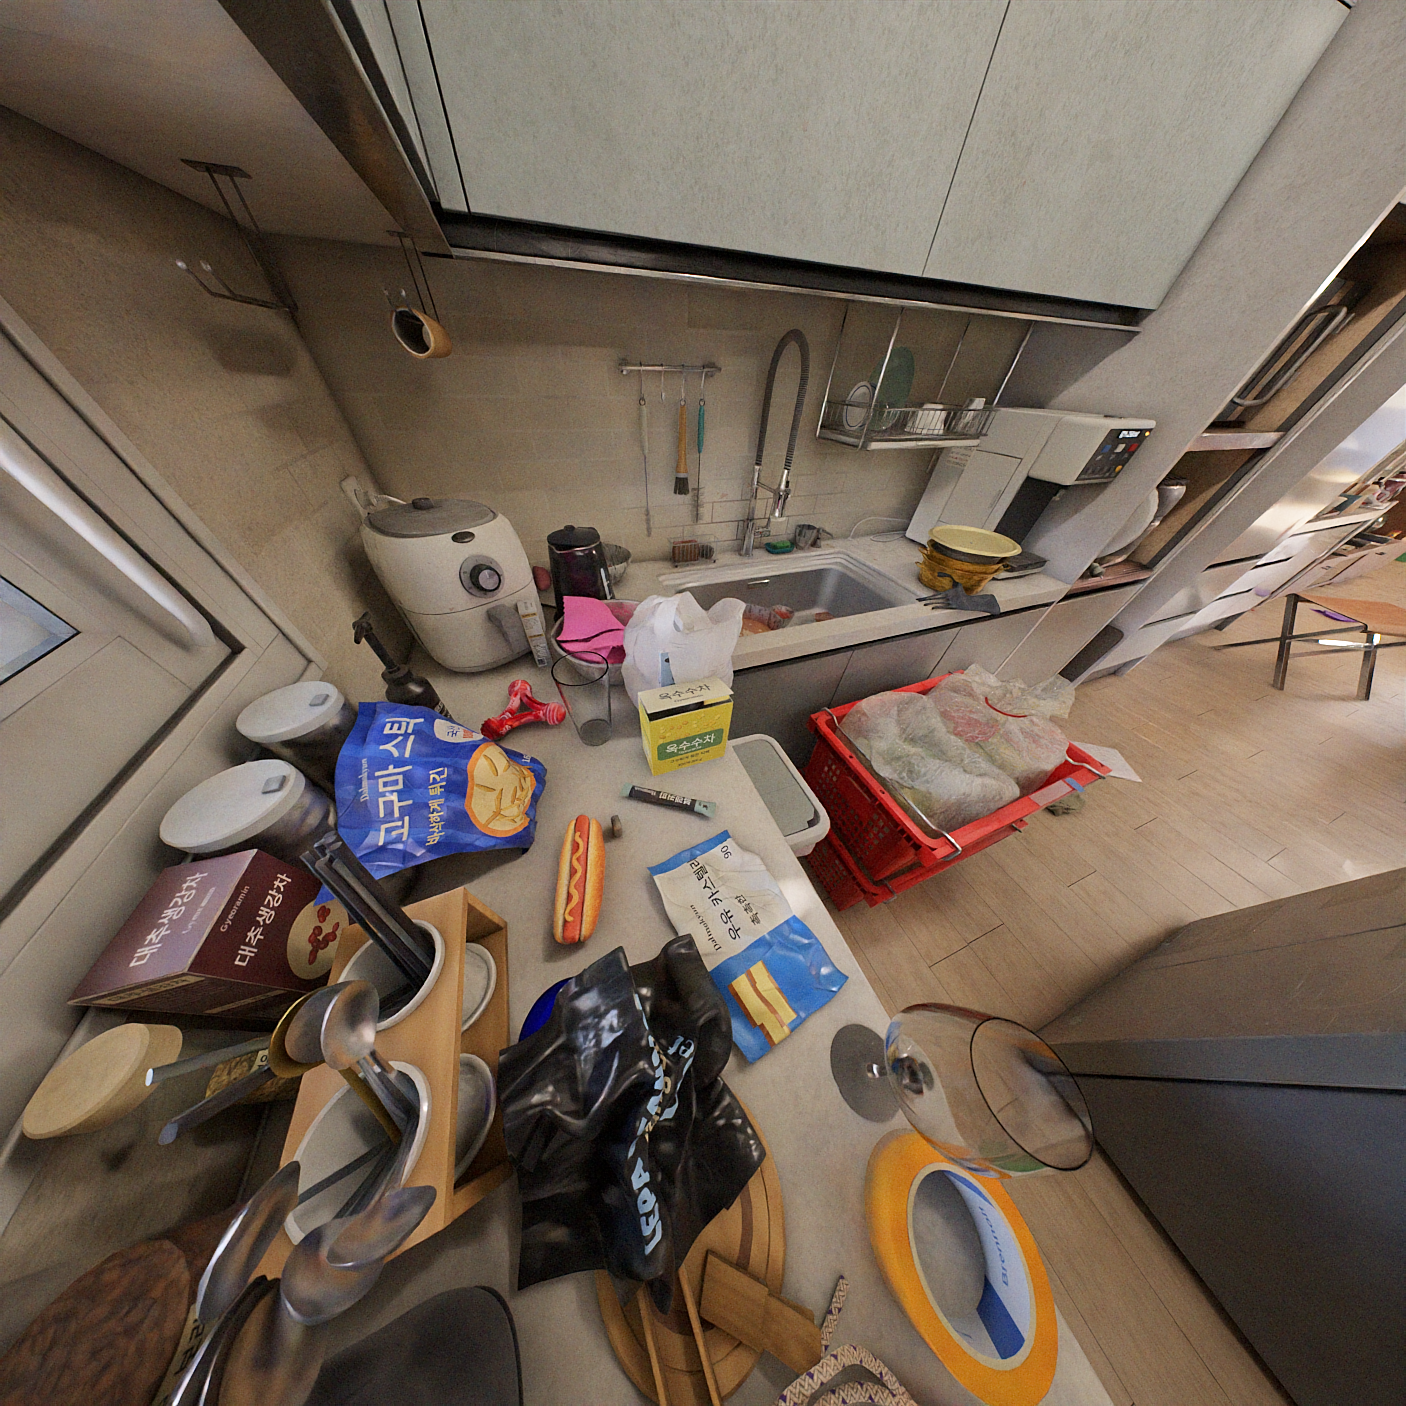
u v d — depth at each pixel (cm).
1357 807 162.3
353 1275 16.5
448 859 48.5
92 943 24.6
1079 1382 24.5
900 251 66.4
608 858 49.3
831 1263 27.5
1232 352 84.1
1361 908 79.4
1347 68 67.1
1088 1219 80.3
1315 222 72.7
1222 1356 69.4
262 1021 33.7
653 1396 23.3
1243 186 78.6
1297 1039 55.1
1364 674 219.6
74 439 30.3
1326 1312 58.6
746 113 50.4
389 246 65.3
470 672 77.1
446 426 84.0
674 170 51.5
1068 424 95.6
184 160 37.3
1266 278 78.5
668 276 58.3
